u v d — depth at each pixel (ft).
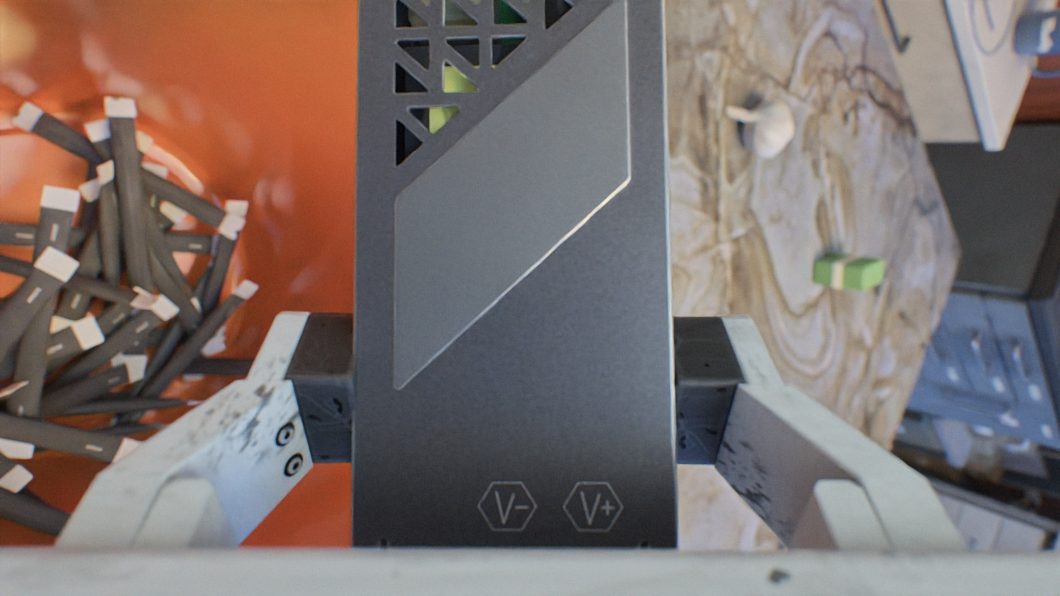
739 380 0.302
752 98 2.404
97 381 1.094
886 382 3.658
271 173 1.068
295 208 1.094
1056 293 4.575
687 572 0.197
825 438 0.271
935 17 3.387
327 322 0.331
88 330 0.936
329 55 0.687
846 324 3.209
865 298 3.309
